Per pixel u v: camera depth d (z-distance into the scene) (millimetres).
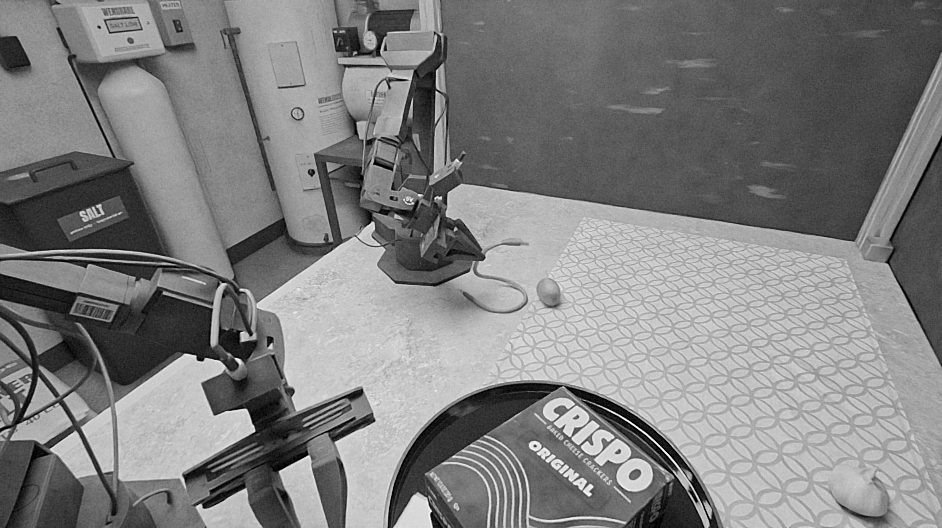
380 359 737
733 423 599
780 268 899
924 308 747
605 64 1032
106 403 1722
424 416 635
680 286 865
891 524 482
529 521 432
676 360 701
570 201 1220
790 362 685
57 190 1450
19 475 400
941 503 499
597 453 495
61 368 1902
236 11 2022
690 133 1023
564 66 1074
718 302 818
